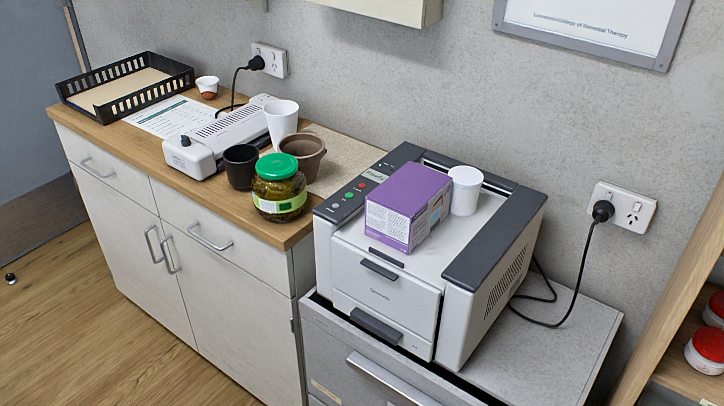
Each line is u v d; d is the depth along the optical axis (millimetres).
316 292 1237
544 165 1164
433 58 1202
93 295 2182
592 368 1069
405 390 1088
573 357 1090
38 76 2125
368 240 1051
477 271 936
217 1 1549
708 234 709
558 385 1036
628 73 963
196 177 1278
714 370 833
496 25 1059
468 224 1095
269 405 1685
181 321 1801
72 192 2446
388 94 1333
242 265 1313
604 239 1162
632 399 878
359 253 1026
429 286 956
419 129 1328
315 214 1070
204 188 1274
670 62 910
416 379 1073
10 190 2202
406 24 1098
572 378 1049
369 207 1013
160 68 1806
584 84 1023
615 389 1184
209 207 1251
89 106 1583
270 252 1197
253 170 1233
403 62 1257
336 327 1164
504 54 1094
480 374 1056
